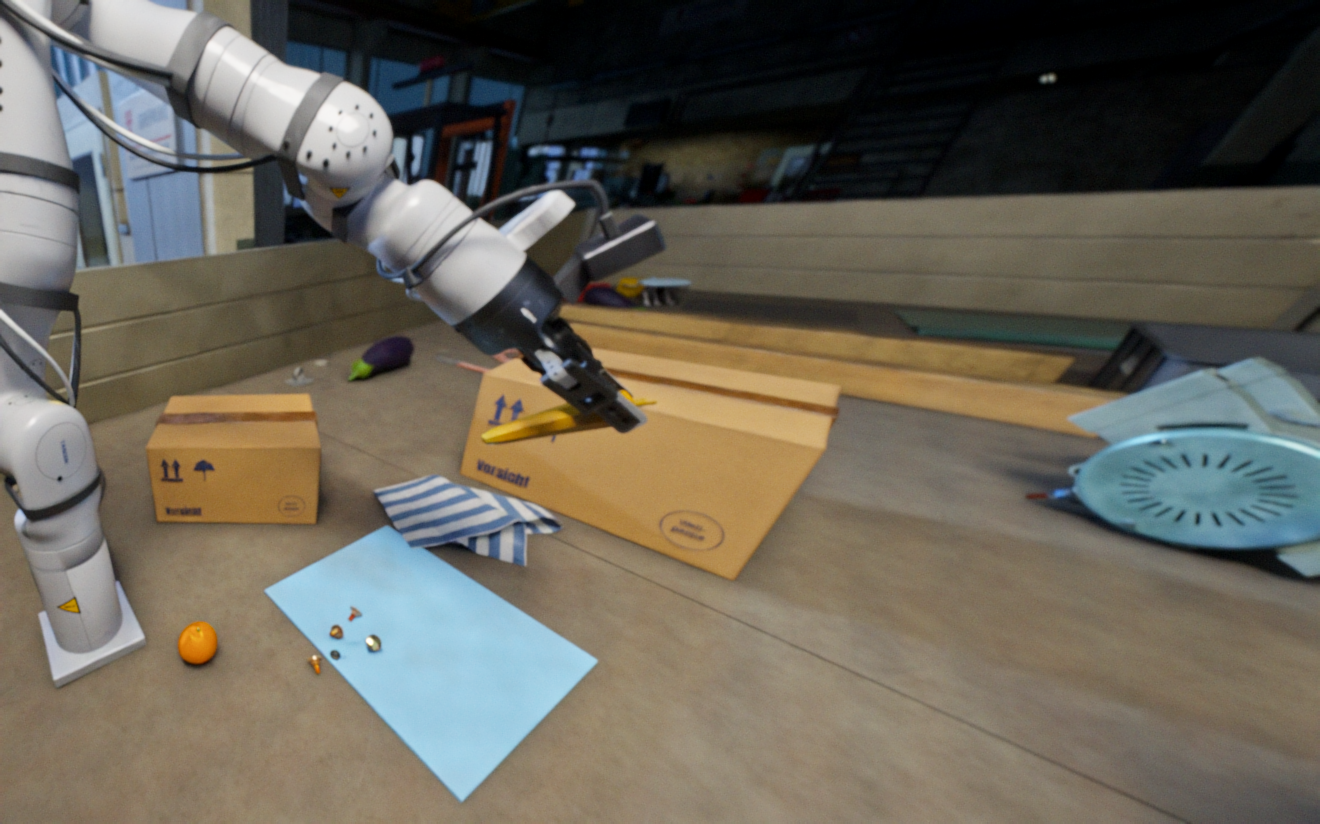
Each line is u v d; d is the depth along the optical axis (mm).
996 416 981
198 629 543
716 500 613
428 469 934
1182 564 614
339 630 572
